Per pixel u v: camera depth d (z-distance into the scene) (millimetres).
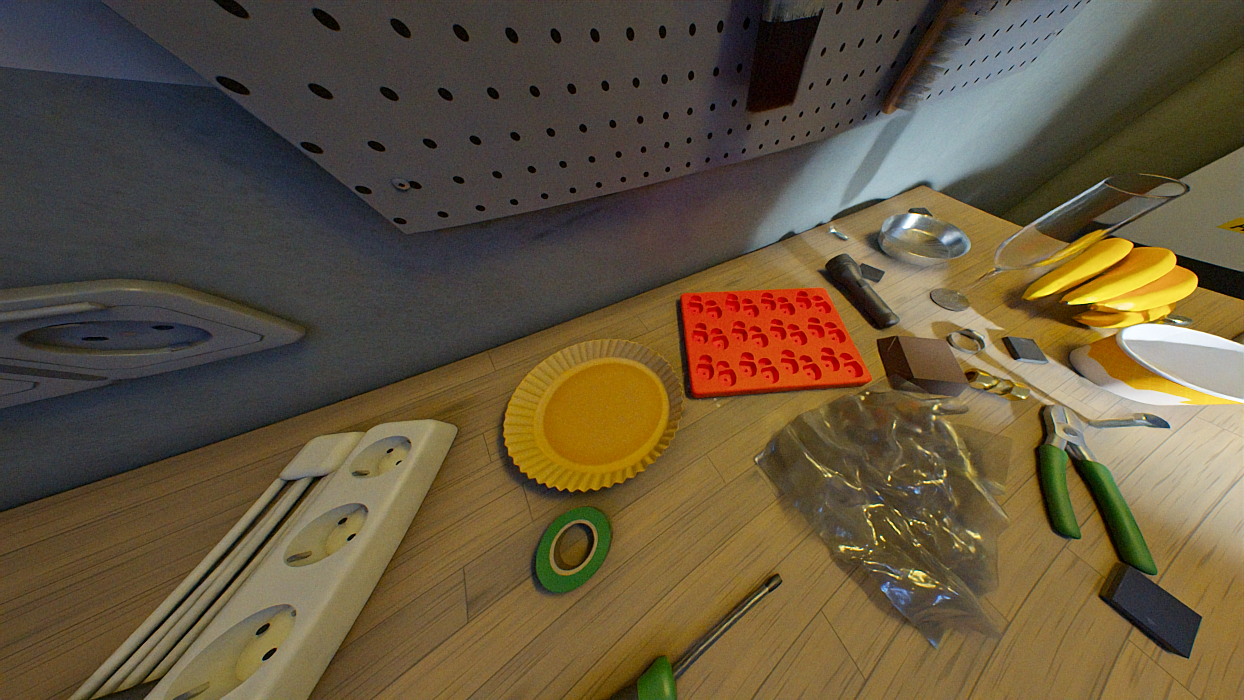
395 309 318
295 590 263
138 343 259
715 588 297
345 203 239
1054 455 381
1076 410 433
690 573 301
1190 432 428
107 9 171
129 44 177
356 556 273
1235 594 342
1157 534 360
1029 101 715
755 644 281
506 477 337
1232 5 868
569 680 267
